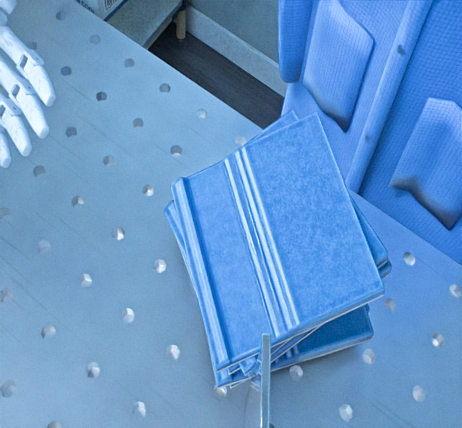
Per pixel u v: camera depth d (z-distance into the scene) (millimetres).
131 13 1580
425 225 823
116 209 579
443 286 573
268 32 1619
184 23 1711
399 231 597
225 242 494
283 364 501
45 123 436
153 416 493
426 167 753
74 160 600
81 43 671
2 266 541
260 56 1679
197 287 486
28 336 514
